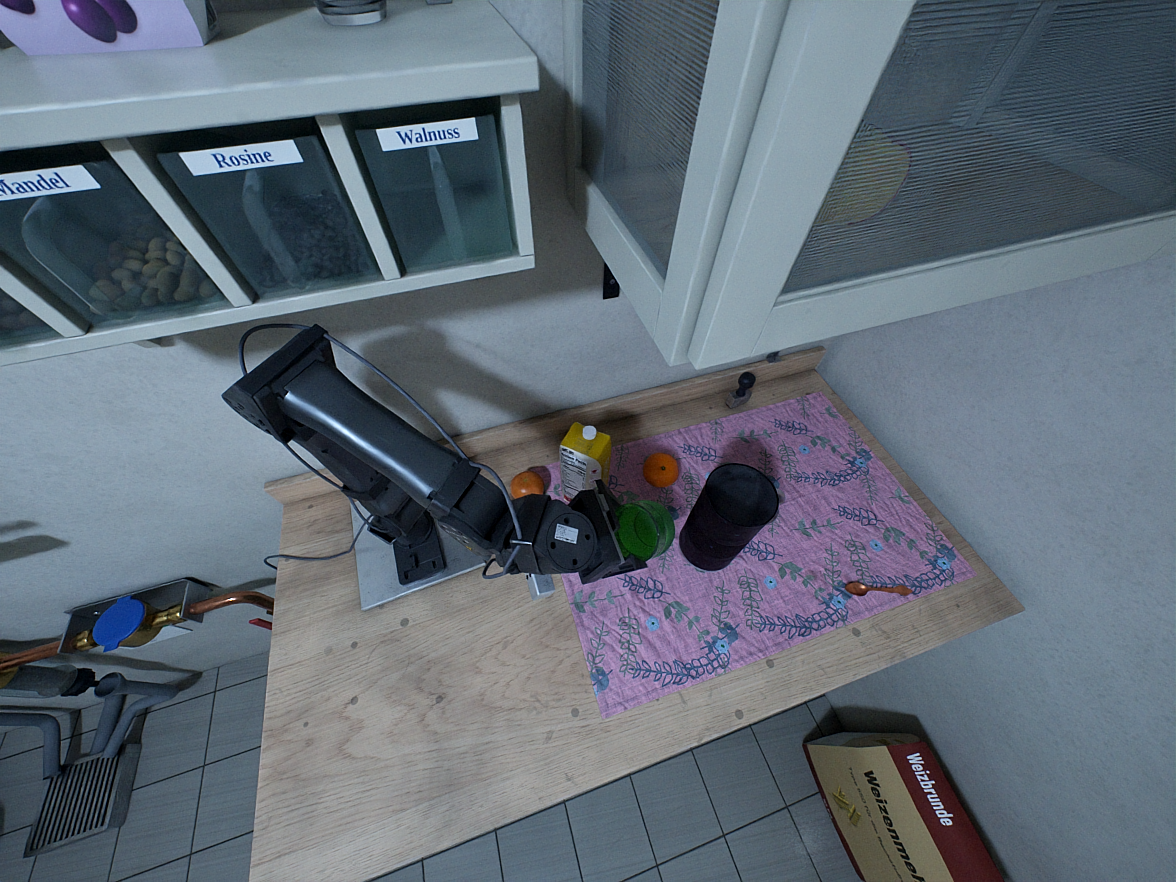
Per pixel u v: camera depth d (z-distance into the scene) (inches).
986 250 13.32
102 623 34.10
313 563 29.14
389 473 16.56
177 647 47.37
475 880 44.21
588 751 23.12
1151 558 22.18
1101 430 22.79
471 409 30.78
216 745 50.84
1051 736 29.09
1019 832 33.10
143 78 9.40
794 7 6.97
